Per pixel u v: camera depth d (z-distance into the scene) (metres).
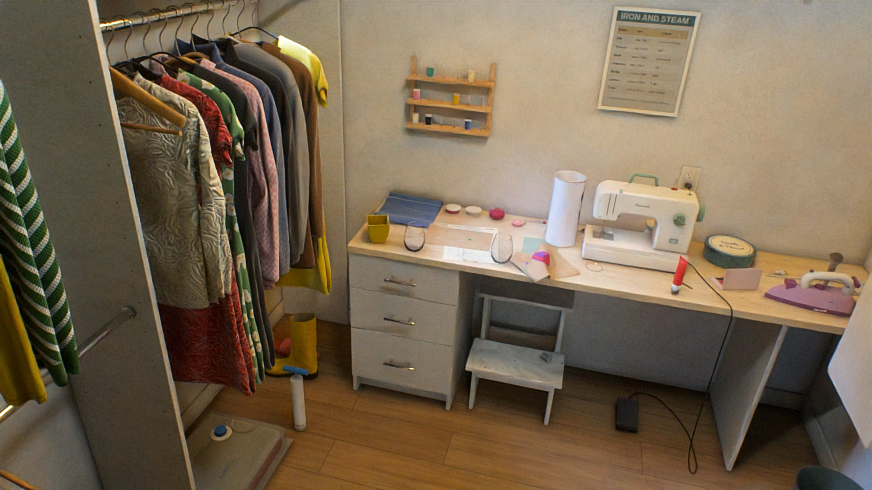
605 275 2.213
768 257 2.391
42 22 1.265
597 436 2.524
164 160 1.458
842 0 1.994
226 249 1.561
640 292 2.119
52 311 1.069
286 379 2.754
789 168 2.272
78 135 1.376
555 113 2.403
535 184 2.558
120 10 1.774
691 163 2.356
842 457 2.290
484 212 2.652
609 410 2.664
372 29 2.438
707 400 2.747
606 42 2.238
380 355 2.559
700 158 2.339
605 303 2.704
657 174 2.409
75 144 1.390
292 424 2.512
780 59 2.118
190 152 1.434
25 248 0.972
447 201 2.700
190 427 2.473
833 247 2.361
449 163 2.615
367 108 2.597
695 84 2.225
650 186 2.233
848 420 2.289
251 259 1.786
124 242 1.489
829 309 2.029
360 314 2.486
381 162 2.696
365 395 2.684
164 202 1.521
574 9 2.215
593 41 2.248
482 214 2.633
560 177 2.371
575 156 2.460
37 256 1.012
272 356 1.983
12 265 1.001
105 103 1.317
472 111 2.485
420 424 2.543
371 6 2.397
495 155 2.546
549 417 2.611
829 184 2.261
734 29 2.113
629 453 2.449
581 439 2.506
